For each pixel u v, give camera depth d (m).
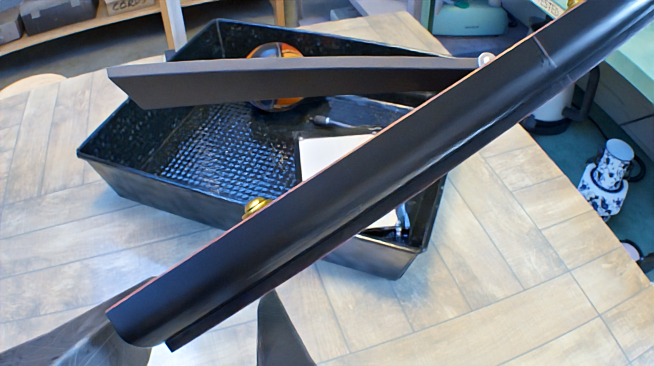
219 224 0.508
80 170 0.593
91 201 0.553
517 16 1.406
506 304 0.447
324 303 0.455
